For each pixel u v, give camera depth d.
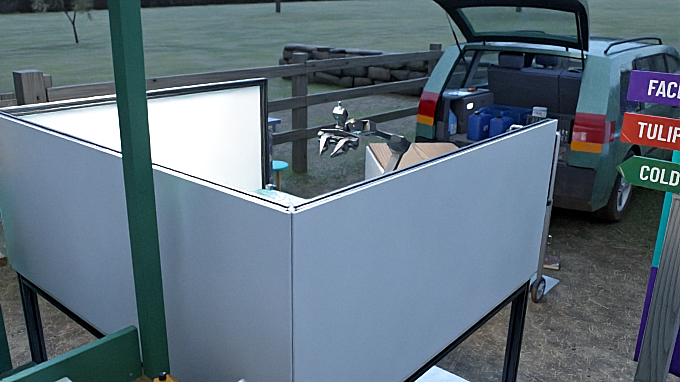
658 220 5.040
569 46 4.562
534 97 5.445
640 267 4.112
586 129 4.311
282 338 1.168
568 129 4.927
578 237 4.624
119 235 1.523
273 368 1.211
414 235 1.425
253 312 1.212
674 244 1.795
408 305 1.480
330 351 1.258
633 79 1.752
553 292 3.730
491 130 5.013
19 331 3.152
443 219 1.523
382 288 1.365
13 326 3.206
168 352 1.351
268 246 1.130
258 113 2.952
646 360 1.931
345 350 1.302
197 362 1.409
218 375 1.360
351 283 1.262
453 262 1.625
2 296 3.525
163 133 2.552
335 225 1.174
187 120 2.633
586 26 4.244
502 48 4.846
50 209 1.784
